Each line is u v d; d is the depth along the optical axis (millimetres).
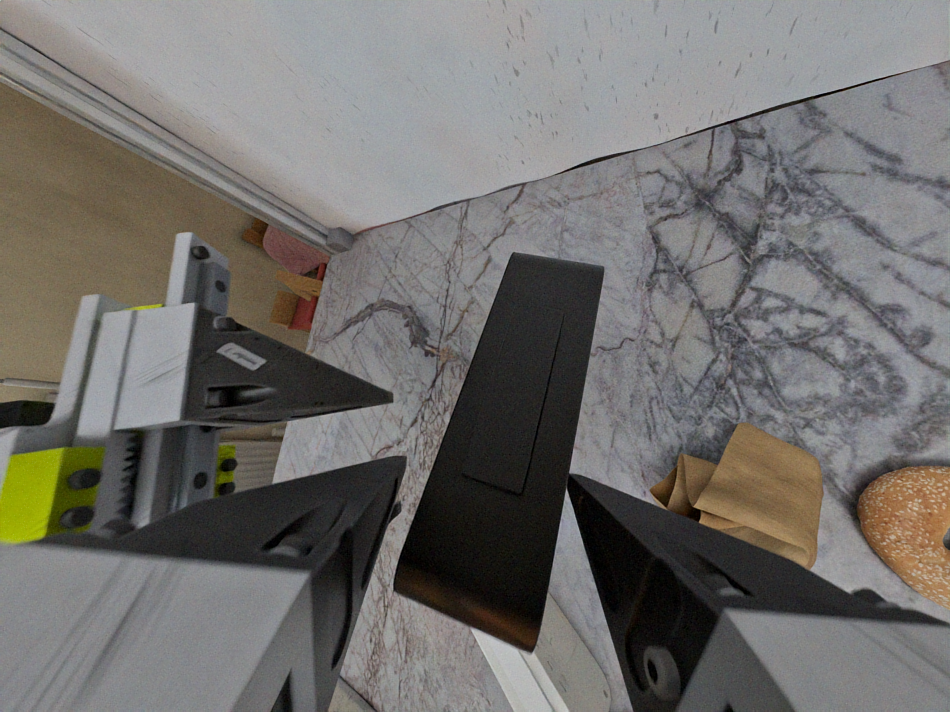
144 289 1161
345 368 565
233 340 109
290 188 540
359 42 297
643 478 287
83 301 107
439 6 261
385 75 325
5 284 911
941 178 233
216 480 129
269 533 50
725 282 291
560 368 99
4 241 908
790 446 237
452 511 82
